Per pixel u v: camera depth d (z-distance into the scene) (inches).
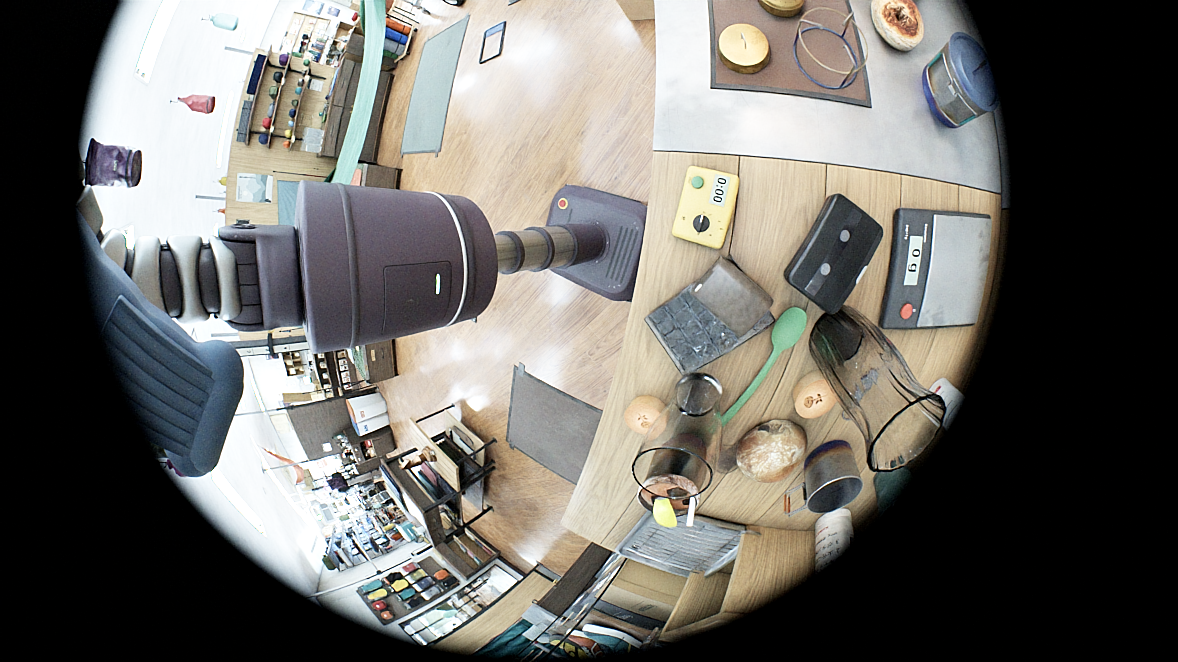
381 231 13.75
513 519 57.57
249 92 73.55
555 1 62.37
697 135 12.46
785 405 7.83
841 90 7.55
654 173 13.79
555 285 56.42
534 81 64.29
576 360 51.63
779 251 9.64
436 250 16.17
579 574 20.65
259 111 84.26
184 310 4.81
